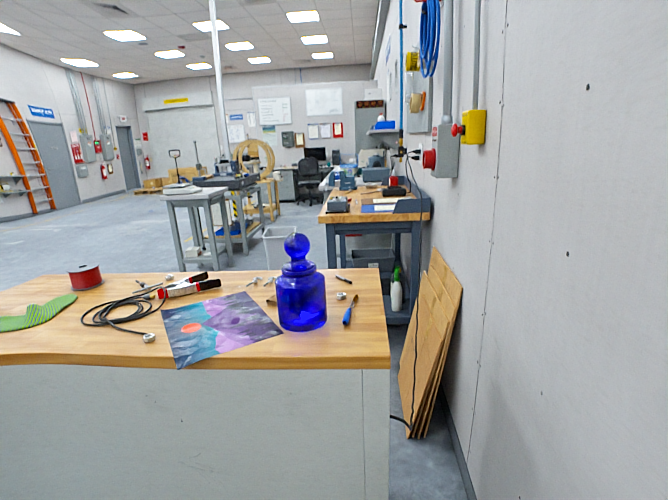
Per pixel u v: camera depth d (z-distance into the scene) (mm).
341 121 8080
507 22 866
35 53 8315
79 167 9537
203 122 12374
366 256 3096
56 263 4433
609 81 516
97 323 839
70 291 1042
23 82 8234
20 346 746
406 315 2188
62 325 832
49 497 854
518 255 877
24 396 760
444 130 1365
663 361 435
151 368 713
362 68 11594
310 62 10945
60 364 727
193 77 11931
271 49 9075
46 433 793
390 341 2402
